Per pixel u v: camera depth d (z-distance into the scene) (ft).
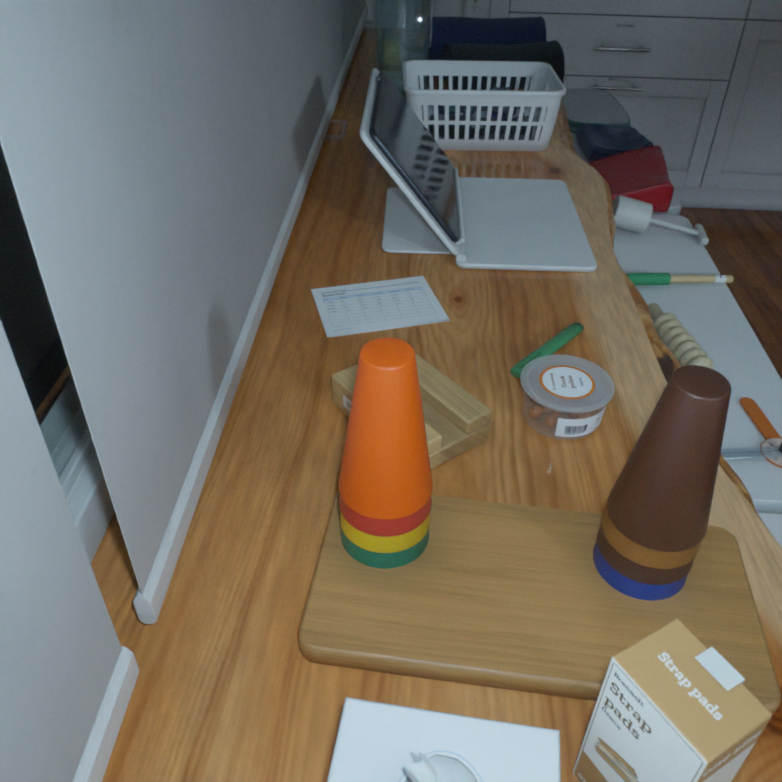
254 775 1.400
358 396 1.494
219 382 2.110
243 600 1.713
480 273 2.933
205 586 1.742
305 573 1.775
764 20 7.742
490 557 1.744
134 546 1.502
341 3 4.607
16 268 7.957
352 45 5.277
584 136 4.784
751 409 2.733
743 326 3.194
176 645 1.618
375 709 1.301
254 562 1.800
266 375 2.393
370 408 1.480
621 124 5.029
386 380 1.439
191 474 1.850
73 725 1.249
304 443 2.139
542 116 3.850
